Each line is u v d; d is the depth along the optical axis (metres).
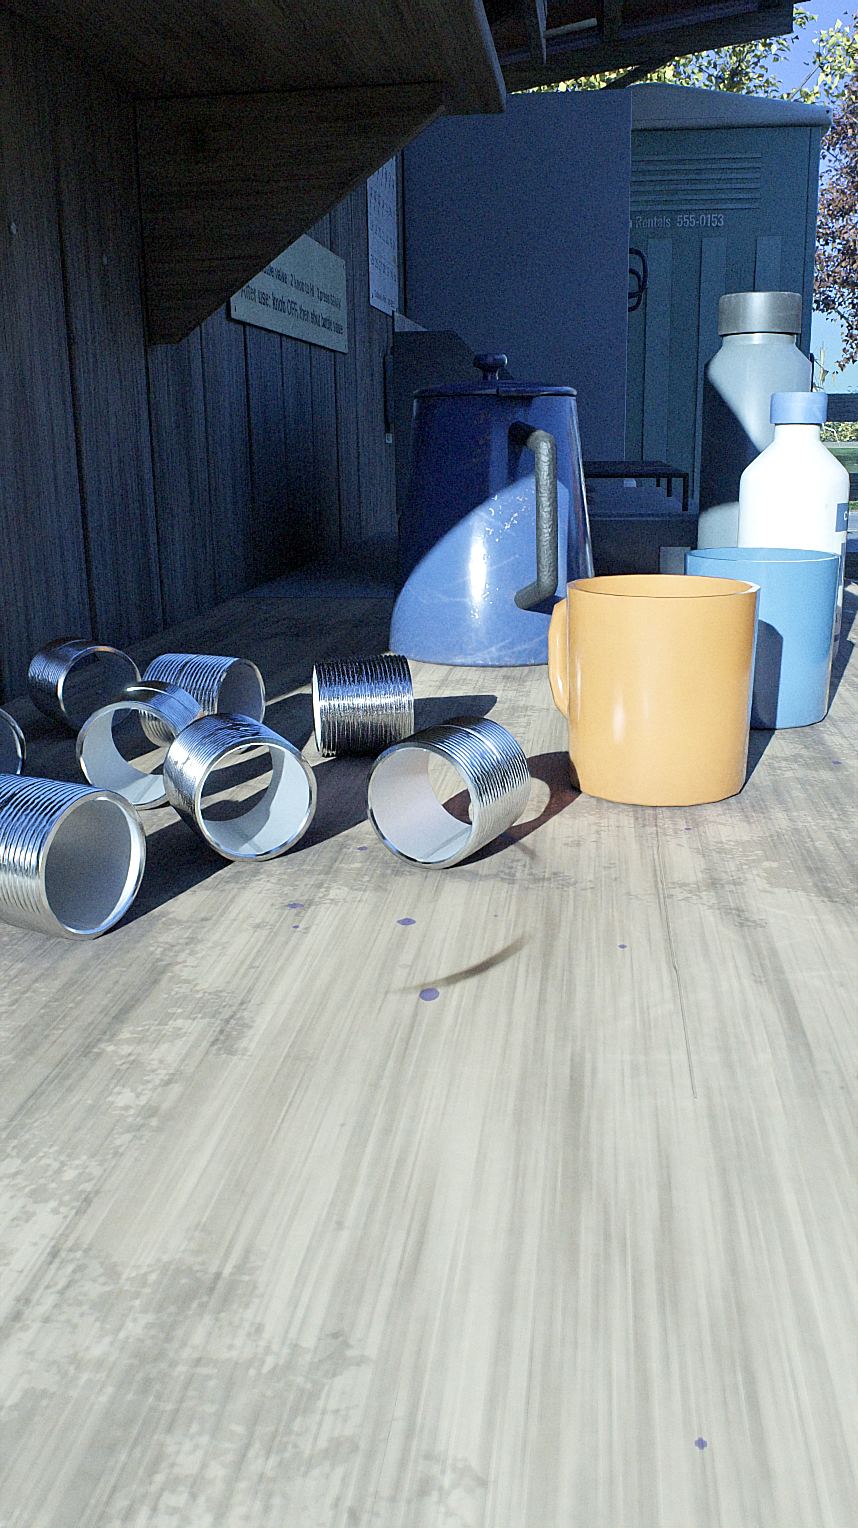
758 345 0.926
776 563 0.593
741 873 0.419
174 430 1.045
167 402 1.026
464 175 2.173
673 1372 0.195
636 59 4.064
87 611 0.875
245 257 0.947
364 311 1.872
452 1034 0.310
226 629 0.969
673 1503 0.170
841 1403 0.188
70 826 0.396
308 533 1.546
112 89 0.886
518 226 2.185
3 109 0.725
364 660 0.568
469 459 0.774
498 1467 0.177
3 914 0.362
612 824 0.474
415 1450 0.181
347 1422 0.186
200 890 0.411
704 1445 0.180
